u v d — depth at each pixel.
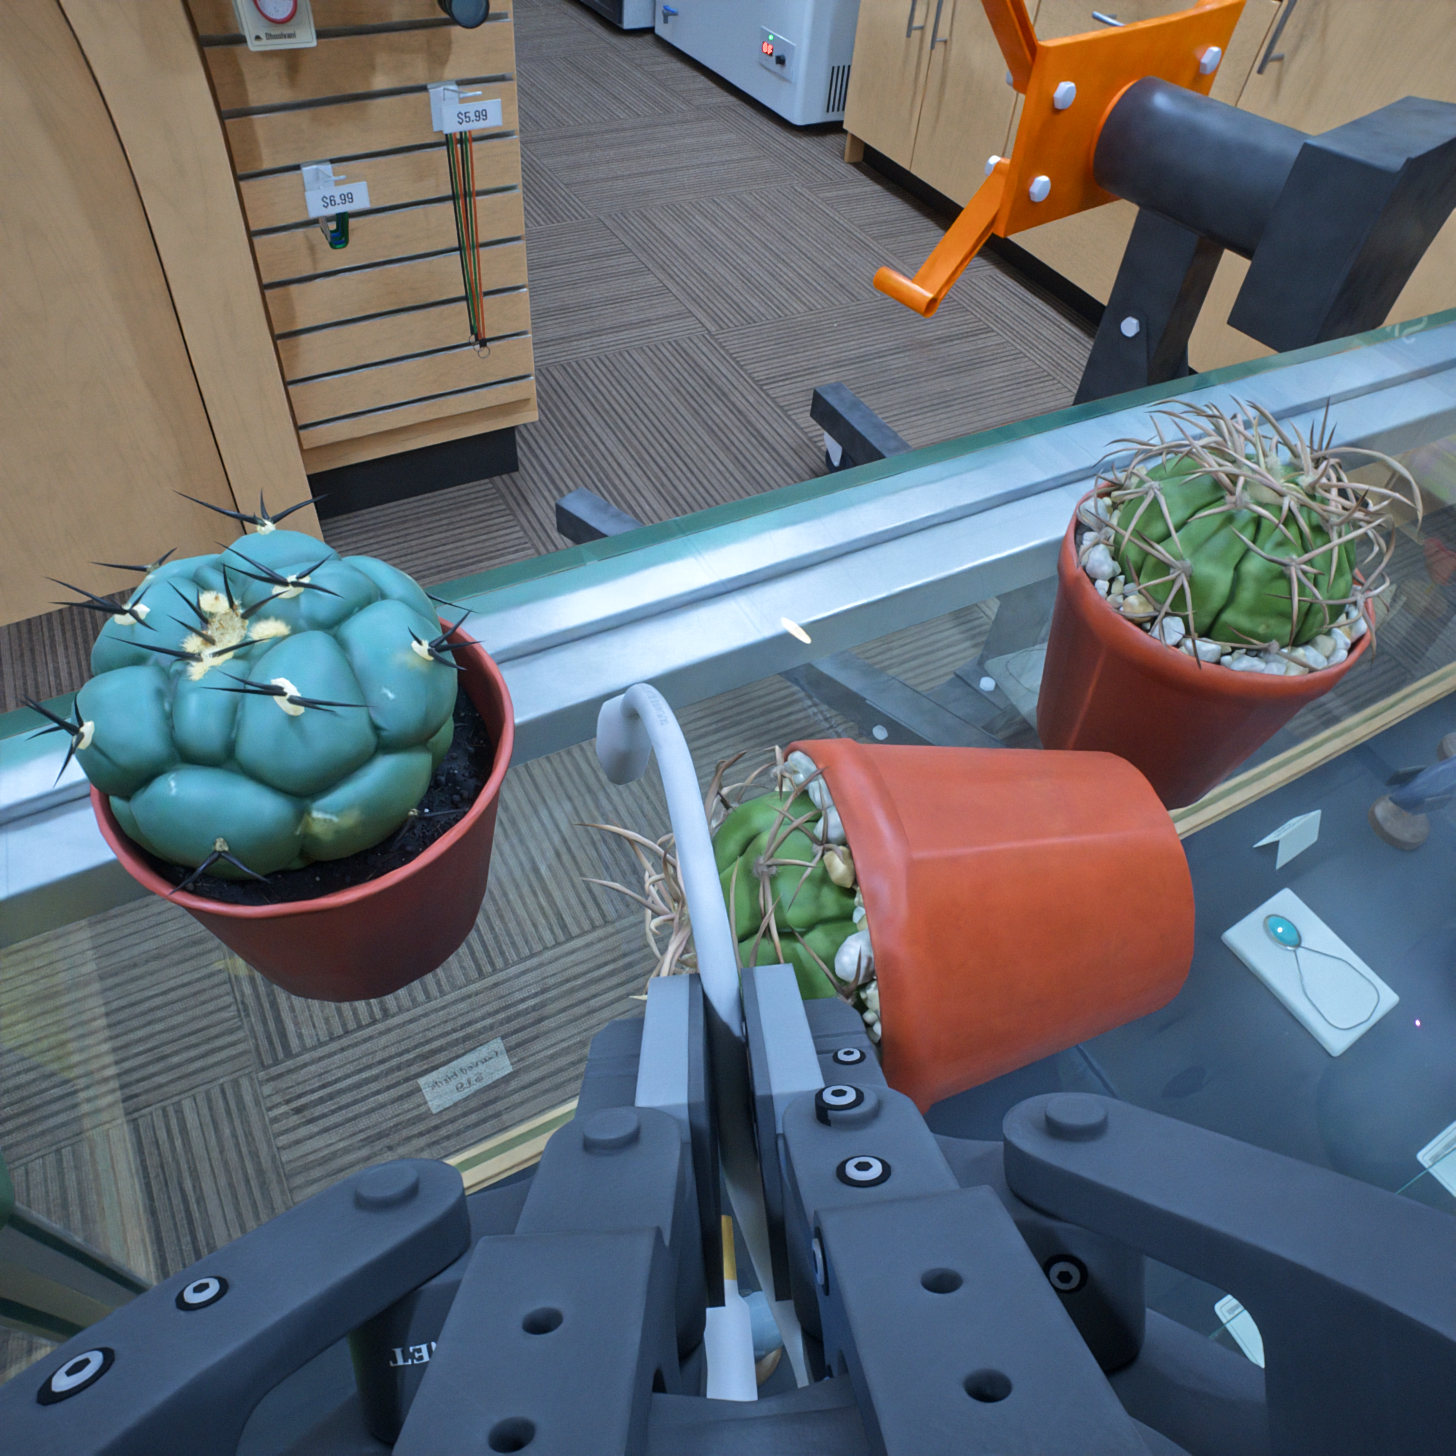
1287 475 0.197
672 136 2.919
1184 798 0.235
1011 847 0.155
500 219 1.488
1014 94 2.235
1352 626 0.203
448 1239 0.082
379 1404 0.081
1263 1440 0.075
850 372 2.146
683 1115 0.098
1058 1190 0.080
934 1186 0.079
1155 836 0.162
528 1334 0.059
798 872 0.156
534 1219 0.080
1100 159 0.927
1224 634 0.197
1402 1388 0.061
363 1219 0.081
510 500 1.799
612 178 2.698
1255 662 0.191
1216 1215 0.071
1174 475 0.206
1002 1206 0.067
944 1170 0.081
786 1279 0.101
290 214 1.340
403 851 0.174
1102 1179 0.077
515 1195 0.092
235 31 1.168
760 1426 0.058
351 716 0.152
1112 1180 0.077
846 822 0.151
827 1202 0.078
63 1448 0.061
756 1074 0.102
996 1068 0.161
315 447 1.622
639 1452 0.054
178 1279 0.074
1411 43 1.558
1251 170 0.835
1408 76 1.567
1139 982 0.162
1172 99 0.879
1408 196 0.760
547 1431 0.051
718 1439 0.057
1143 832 0.162
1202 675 0.195
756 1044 0.109
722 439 1.961
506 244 1.520
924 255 2.524
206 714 0.147
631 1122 0.090
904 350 2.218
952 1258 0.063
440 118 1.344
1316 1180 0.073
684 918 0.164
